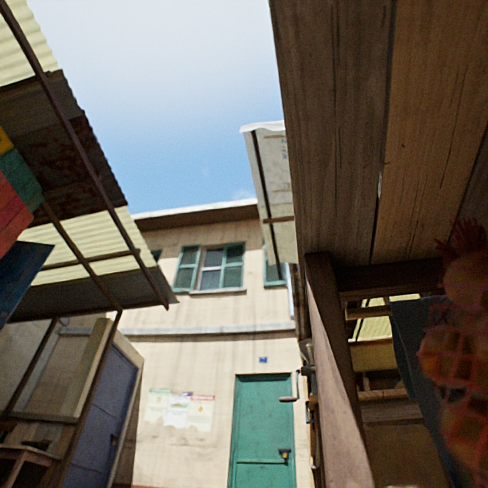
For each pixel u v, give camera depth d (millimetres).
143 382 4260
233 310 4965
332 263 532
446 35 310
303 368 1507
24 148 2415
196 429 3625
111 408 3597
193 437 3553
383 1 295
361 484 285
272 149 1920
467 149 400
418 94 357
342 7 302
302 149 425
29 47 1820
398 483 952
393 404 1207
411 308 557
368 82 354
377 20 307
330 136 408
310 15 310
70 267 3399
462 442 202
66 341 5079
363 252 553
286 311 4747
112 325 3593
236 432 3556
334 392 365
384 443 1056
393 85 353
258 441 3435
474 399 218
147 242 6783
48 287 3645
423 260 549
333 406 352
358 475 291
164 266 6082
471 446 195
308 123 399
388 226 508
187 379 4188
